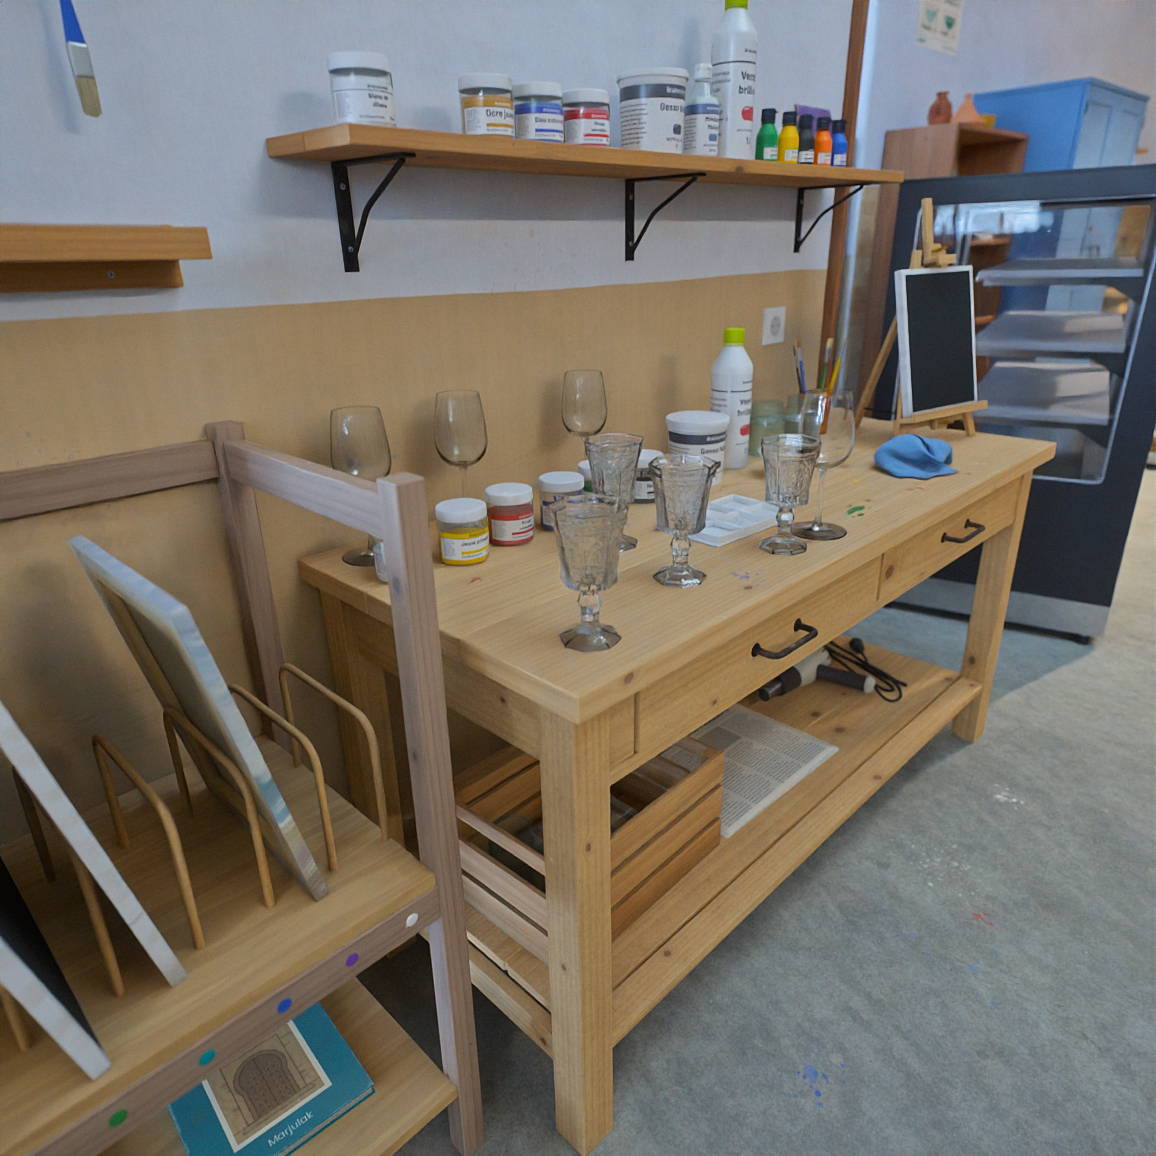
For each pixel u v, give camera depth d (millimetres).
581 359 1556
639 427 1726
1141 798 1875
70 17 859
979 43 3943
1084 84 3701
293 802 1110
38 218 917
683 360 1775
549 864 1013
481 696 1052
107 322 987
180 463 1063
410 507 818
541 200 1397
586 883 994
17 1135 709
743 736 1815
